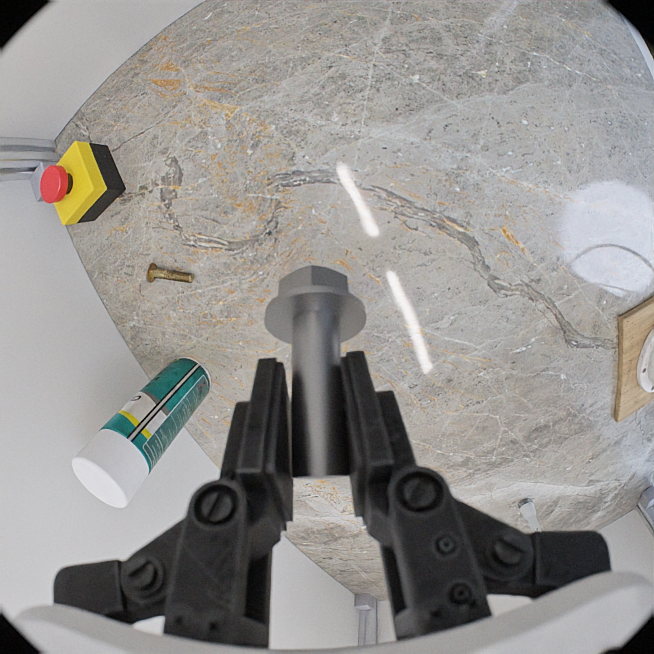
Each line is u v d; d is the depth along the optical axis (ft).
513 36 0.567
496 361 1.012
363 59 0.682
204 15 0.624
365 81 0.712
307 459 0.239
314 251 0.933
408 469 0.178
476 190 0.805
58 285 0.879
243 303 1.023
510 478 1.239
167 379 0.961
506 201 0.804
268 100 0.758
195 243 0.955
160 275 0.959
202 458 1.303
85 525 0.643
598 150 0.670
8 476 0.480
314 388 0.270
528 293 0.905
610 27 0.418
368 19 0.618
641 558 1.002
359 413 0.213
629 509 1.368
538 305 0.916
